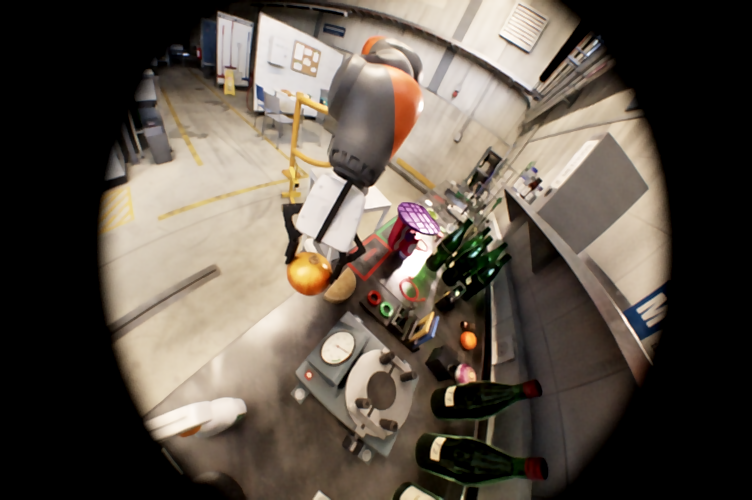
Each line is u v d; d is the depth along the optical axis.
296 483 0.210
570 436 0.183
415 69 0.421
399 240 0.687
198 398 0.217
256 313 1.067
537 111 1.823
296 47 2.672
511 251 0.855
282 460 0.227
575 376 0.248
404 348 0.510
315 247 1.400
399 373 0.380
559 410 0.234
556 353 0.324
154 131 1.132
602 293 0.150
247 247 1.329
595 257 0.352
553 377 0.294
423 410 0.406
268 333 0.367
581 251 0.367
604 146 0.247
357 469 0.267
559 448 0.185
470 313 0.764
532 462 0.148
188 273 0.947
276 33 2.213
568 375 0.264
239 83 3.732
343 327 0.402
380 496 0.243
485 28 2.158
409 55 0.397
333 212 0.252
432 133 3.602
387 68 0.206
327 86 3.968
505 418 0.296
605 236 0.344
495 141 3.019
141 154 1.133
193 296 0.891
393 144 0.252
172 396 0.191
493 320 0.583
